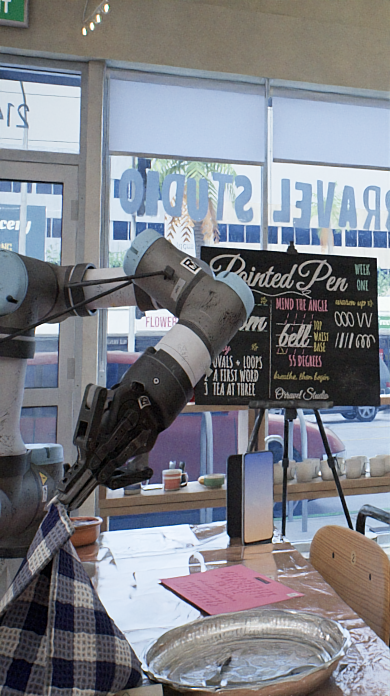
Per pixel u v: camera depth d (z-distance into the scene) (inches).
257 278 123.85
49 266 40.03
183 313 35.88
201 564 53.81
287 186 182.26
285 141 179.27
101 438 31.54
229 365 118.95
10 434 36.67
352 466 160.04
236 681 33.14
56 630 27.49
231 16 175.08
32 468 39.60
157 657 34.73
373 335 127.21
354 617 41.54
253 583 48.54
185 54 170.46
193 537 62.74
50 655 26.83
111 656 28.66
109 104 168.20
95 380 159.22
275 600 44.83
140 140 167.41
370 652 36.35
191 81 171.06
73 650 27.68
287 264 125.98
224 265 122.81
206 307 35.63
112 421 31.68
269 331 122.20
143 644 38.12
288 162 178.85
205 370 35.29
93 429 30.80
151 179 171.08
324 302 126.17
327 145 182.94
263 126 177.70
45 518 29.91
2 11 156.03
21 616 29.70
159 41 168.66
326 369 123.35
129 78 166.45
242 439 158.84
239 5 181.27
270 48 177.71
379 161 187.41
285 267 125.74
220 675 33.84
